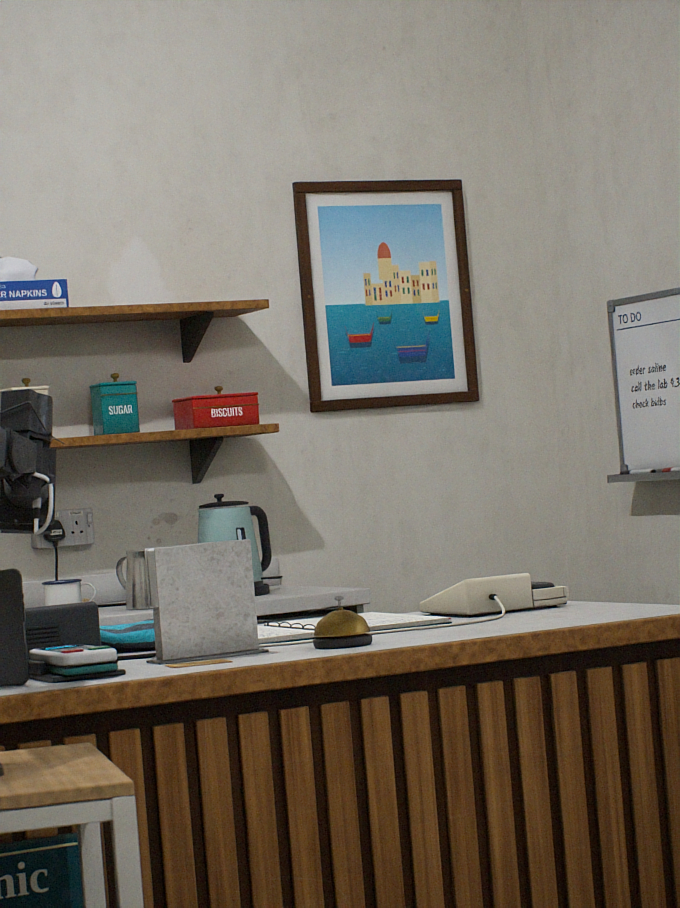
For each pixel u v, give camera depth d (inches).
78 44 206.18
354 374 217.05
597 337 219.00
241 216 212.78
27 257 203.07
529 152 227.47
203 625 121.69
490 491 223.66
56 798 90.65
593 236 218.40
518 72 227.31
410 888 119.50
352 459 216.92
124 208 207.49
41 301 196.52
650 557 213.09
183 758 113.56
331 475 215.83
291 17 216.09
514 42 227.26
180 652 121.02
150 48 209.37
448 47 223.77
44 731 110.78
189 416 202.67
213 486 210.26
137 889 91.31
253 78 213.99
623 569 217.59
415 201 220.95
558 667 124.24
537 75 225.94
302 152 215.98
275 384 213.60
